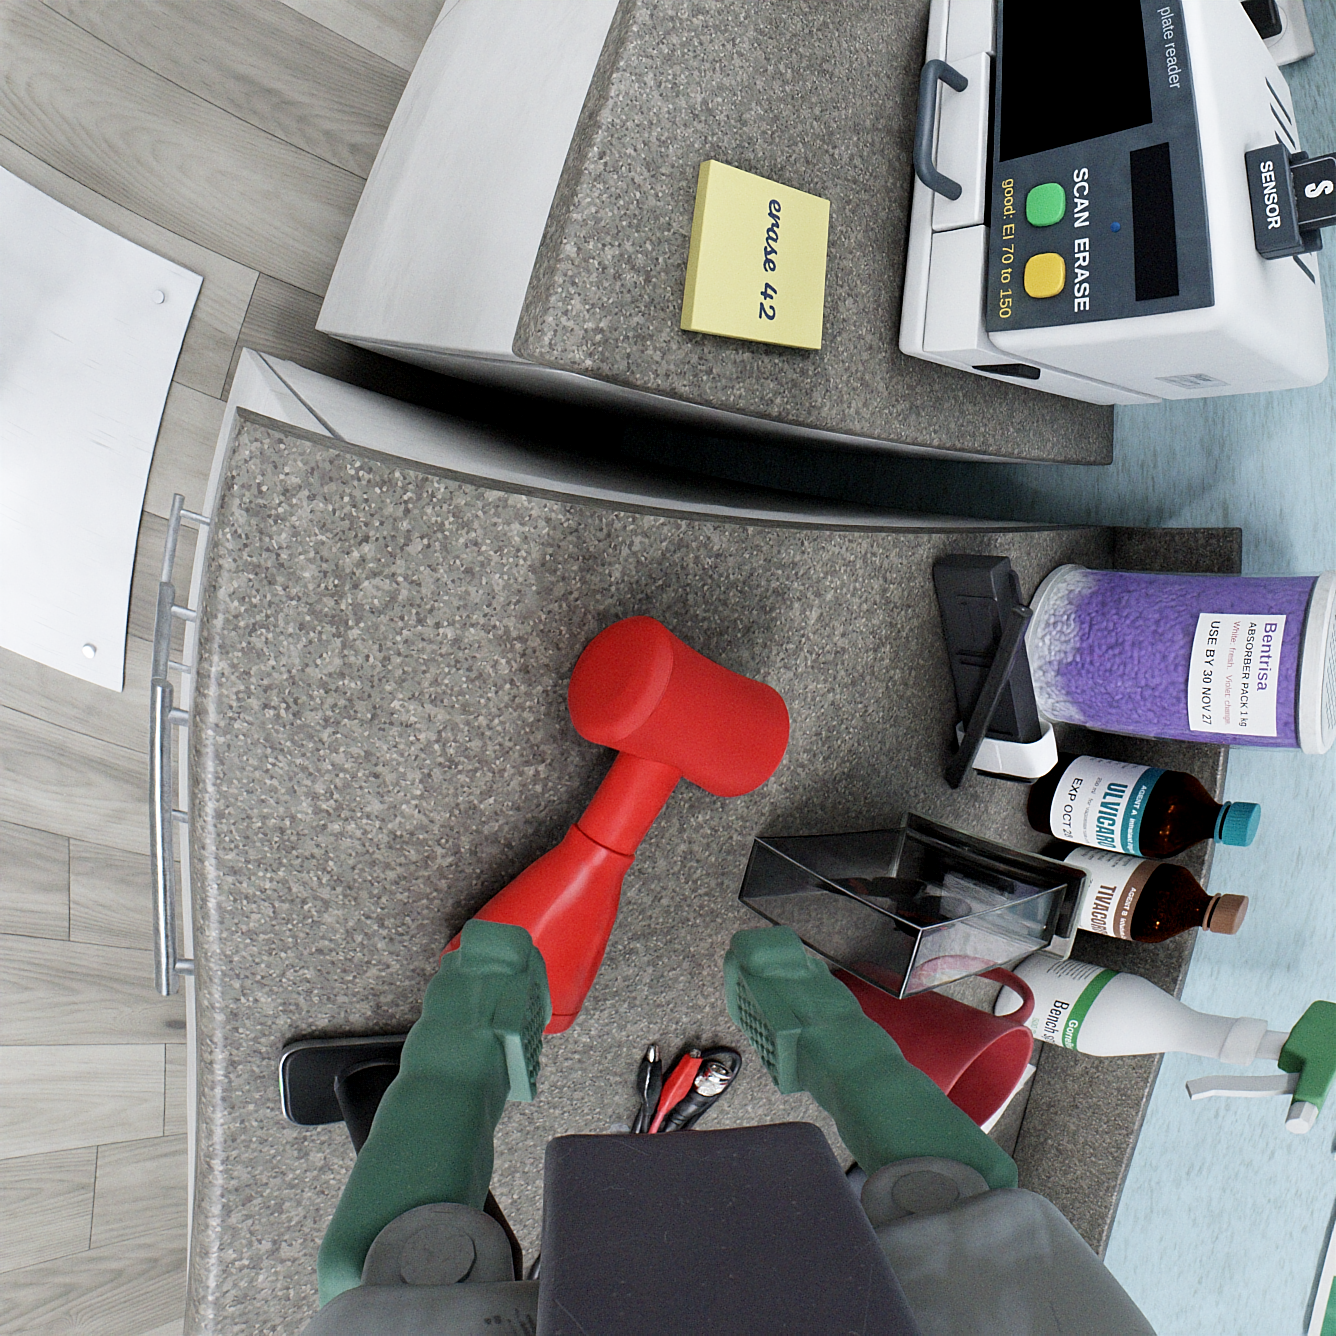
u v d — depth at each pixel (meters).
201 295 0.699
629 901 0.162
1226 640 0.300
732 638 0.248
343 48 0.948
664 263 0.299
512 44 0.524
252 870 0.081
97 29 0.659
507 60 0.513
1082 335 0.312
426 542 0.183
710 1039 0.135
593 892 0.132
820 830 0.233
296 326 0.788
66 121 0.602
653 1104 0.092
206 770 0.093
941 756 0.299
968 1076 0.135
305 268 0.822
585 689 0.182
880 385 0.372
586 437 1.059
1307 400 0.459
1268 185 0.326
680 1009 0.139
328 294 0.742
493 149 0.434
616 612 0.220
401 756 0.142
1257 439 0.470
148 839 0.280
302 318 0.798
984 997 0.232
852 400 0.354
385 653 0.157
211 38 0.792
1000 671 0.290
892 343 0.388
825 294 0.363
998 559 0.329
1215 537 0.436
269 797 0.102
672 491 0.412
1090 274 0.317
